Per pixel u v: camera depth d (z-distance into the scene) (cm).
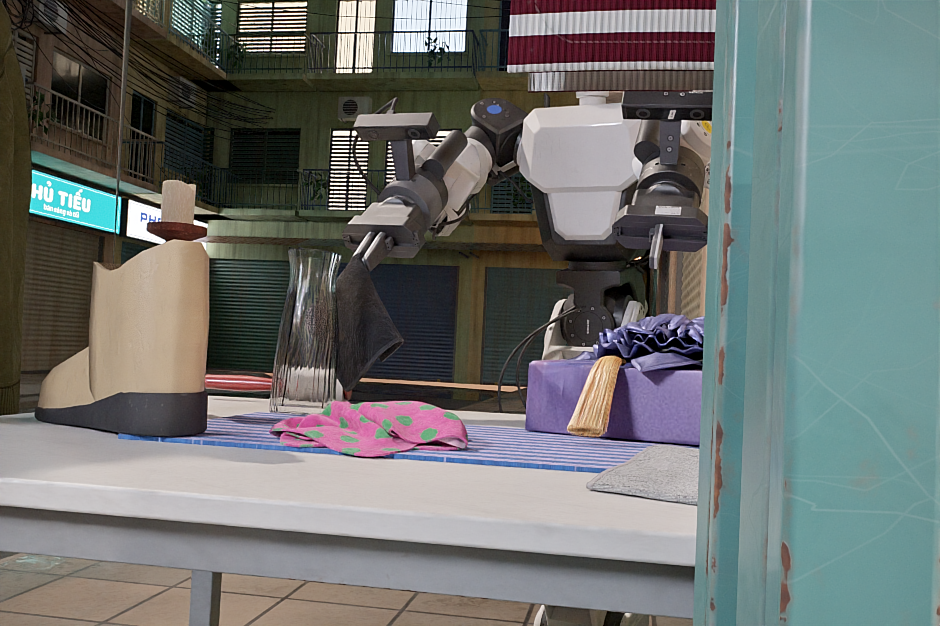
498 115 176.6
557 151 166.2
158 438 76.6
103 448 70.6
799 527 17.1
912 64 17.0
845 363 17.0
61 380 86.1
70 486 54.0
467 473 66.3
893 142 17.0
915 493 16.6
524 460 72.3
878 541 16.7
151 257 76.7
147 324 76.3
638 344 93.7
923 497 16.6
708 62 55.7
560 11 57.7
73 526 56.4
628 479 60.9
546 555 51.1
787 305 17.6
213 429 84.8
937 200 16.8
